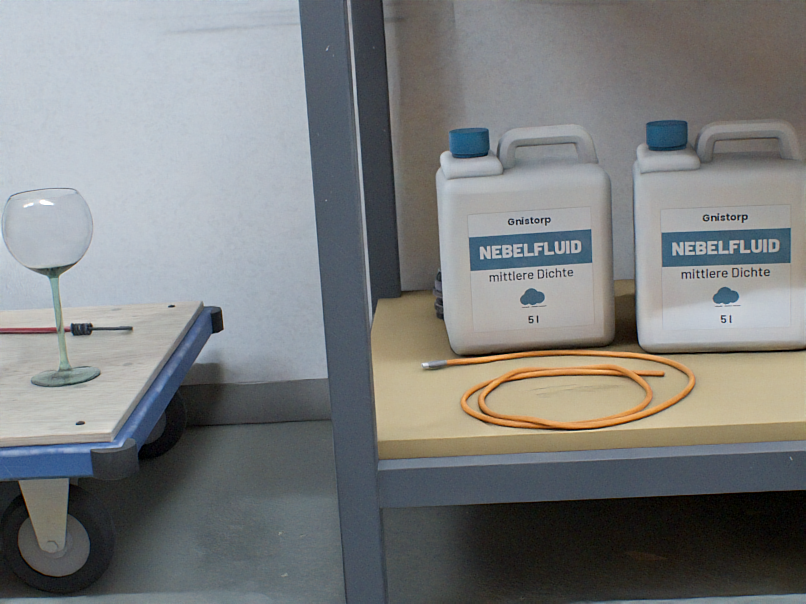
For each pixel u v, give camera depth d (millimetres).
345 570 1390
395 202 1938
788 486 1359
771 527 1598
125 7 1928
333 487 1799
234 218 1993
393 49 1929
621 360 1596
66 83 1956
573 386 1515
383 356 1670
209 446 1977
